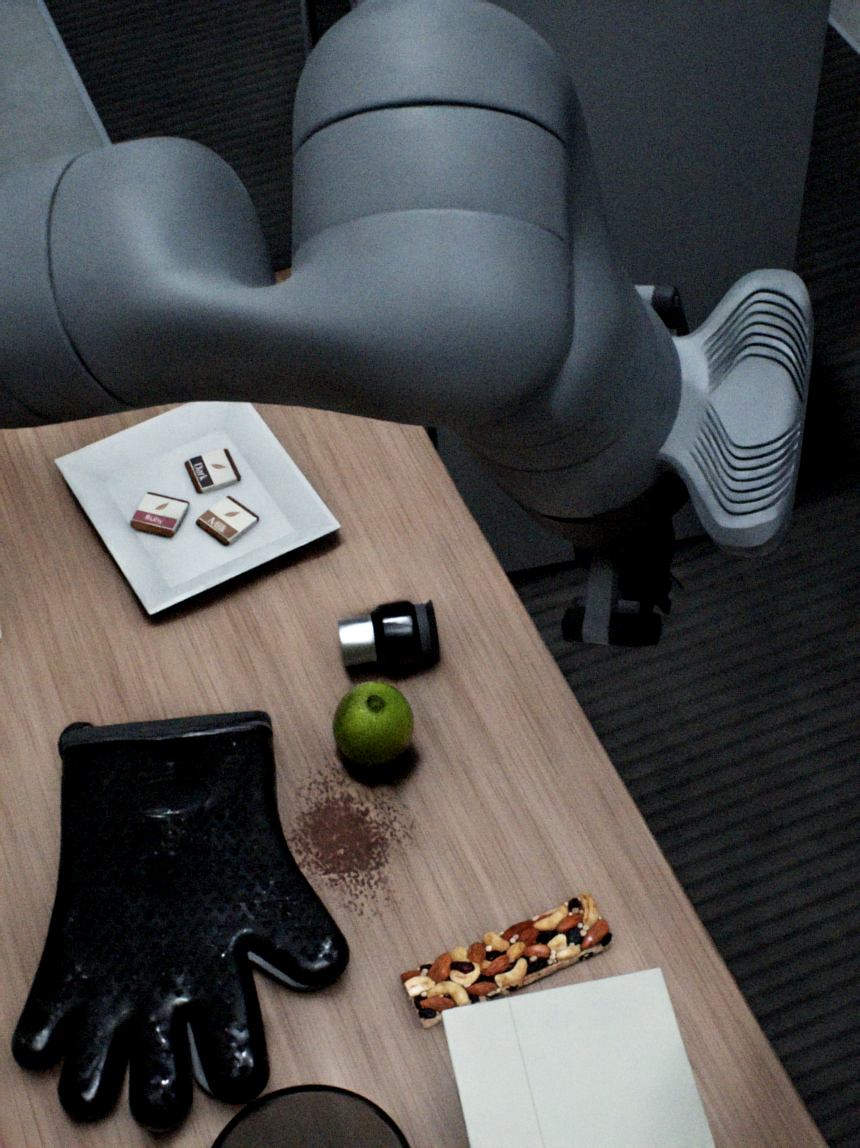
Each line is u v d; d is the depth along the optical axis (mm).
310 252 448
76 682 1265
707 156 1888
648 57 1781
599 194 513
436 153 437
